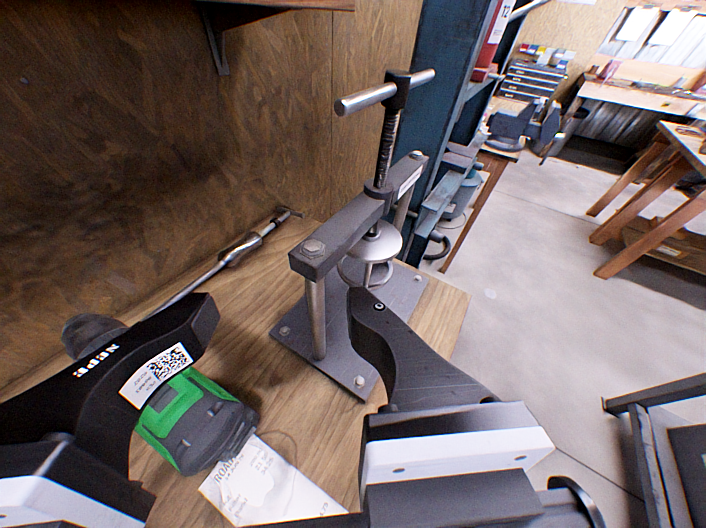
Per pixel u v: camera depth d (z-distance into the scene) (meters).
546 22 3.234
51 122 0.305
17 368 0.383
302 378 0.421
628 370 1.423
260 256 0.604
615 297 1.805
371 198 0.308
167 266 0.517
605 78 2.802
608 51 3.200
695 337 1.623
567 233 2.309
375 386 0.423
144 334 0.090
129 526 0.067
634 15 2.869
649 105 2.737
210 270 0.525
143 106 0.371
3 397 0.368
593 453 1.130
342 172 0.970
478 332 1.505
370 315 0.101
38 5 0.264
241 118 0.512
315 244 0.231
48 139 0.309
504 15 0.570
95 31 0.303
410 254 1.651
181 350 0.097
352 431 0.376
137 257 0.459
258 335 0.466
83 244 0.383
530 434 0.055
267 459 0.345
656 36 2.877
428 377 0.076
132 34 0.330
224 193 0.556
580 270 1.972
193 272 0.554
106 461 0.068
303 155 0.728
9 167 0.293
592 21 3.046
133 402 0.085
